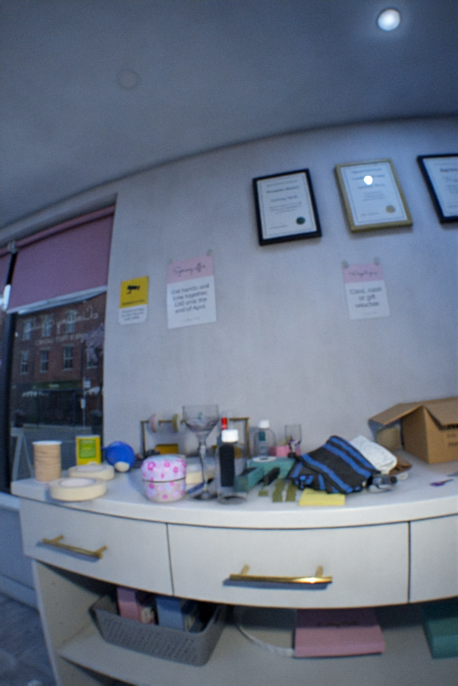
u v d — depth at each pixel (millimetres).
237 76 984
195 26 771
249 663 542
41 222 1610
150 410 1160
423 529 406
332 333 1051
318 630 566
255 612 753
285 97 1088
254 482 603
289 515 448
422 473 548
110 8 662
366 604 398
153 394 1171
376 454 558
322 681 459
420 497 419
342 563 426
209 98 1078
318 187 1184
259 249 1188
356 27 768
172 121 1177
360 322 1034
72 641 575
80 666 577
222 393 1104
